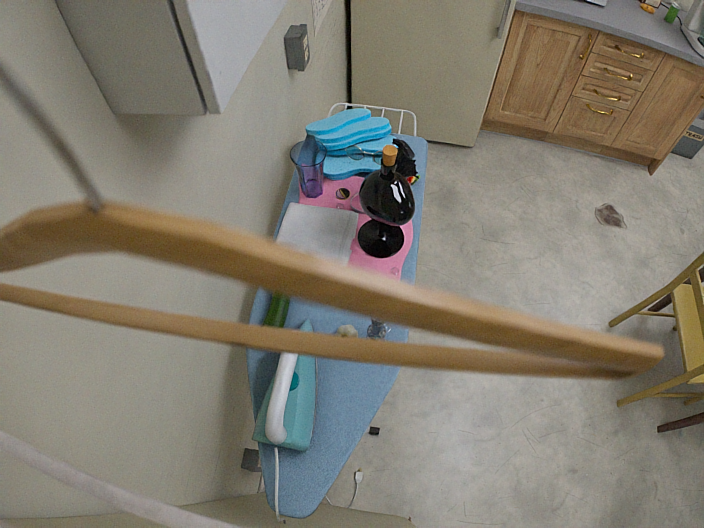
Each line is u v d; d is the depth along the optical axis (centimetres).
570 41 163.8
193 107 40.6
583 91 186.3
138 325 18.1
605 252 196.0
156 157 54.2
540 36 166.2
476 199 211.4
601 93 184.0
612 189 216.0
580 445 152.2
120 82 38.1
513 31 167.7
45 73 30.8
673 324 175.9
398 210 80.0
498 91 200.5
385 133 107.2
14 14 24.7
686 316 130.8
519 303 183.6
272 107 99.8
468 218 205.7
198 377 79.7
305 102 130.6
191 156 64.4
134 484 56.5
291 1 96.2
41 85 30.7
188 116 60.7
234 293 95.1
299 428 72.8
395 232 99.8
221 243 10.2
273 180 111.8
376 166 106.3
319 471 75.3
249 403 118.2
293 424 72.6
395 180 79.9
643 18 154.8
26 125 30.2
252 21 43.2
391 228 100.3
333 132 105.1
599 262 193.2
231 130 78.3
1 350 30.7
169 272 63.5
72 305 18.4
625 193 214.9
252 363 85.6
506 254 195.8
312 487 73.8
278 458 76.4
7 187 29.5
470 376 168.5
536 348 13.7
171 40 33.0
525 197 212.2
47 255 11.9
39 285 35.5
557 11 149.1
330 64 157.6
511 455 152.2
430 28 163.7
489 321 12.6
